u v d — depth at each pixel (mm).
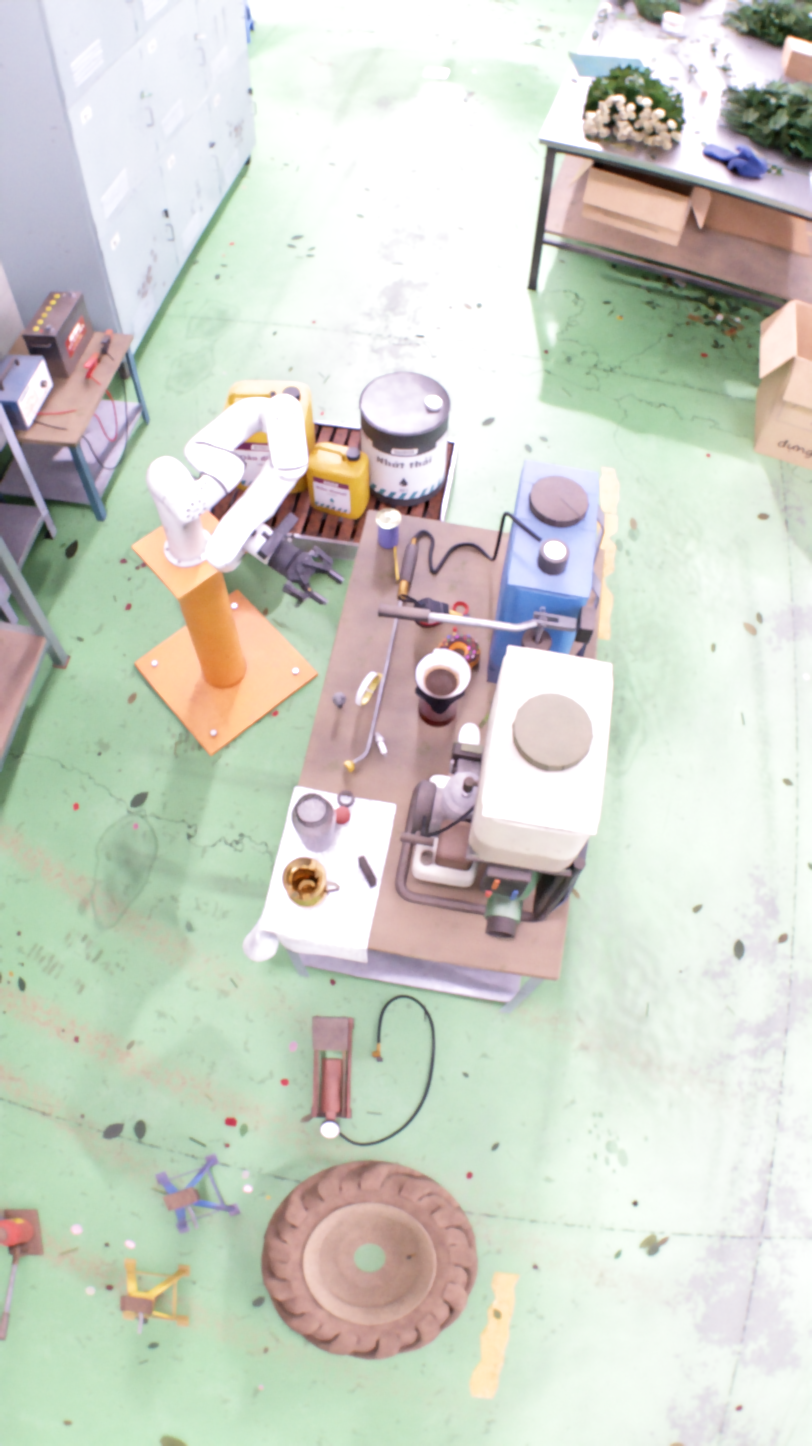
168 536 2212
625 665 2898
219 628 2563
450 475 3149
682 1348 1921
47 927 2497
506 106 4675
